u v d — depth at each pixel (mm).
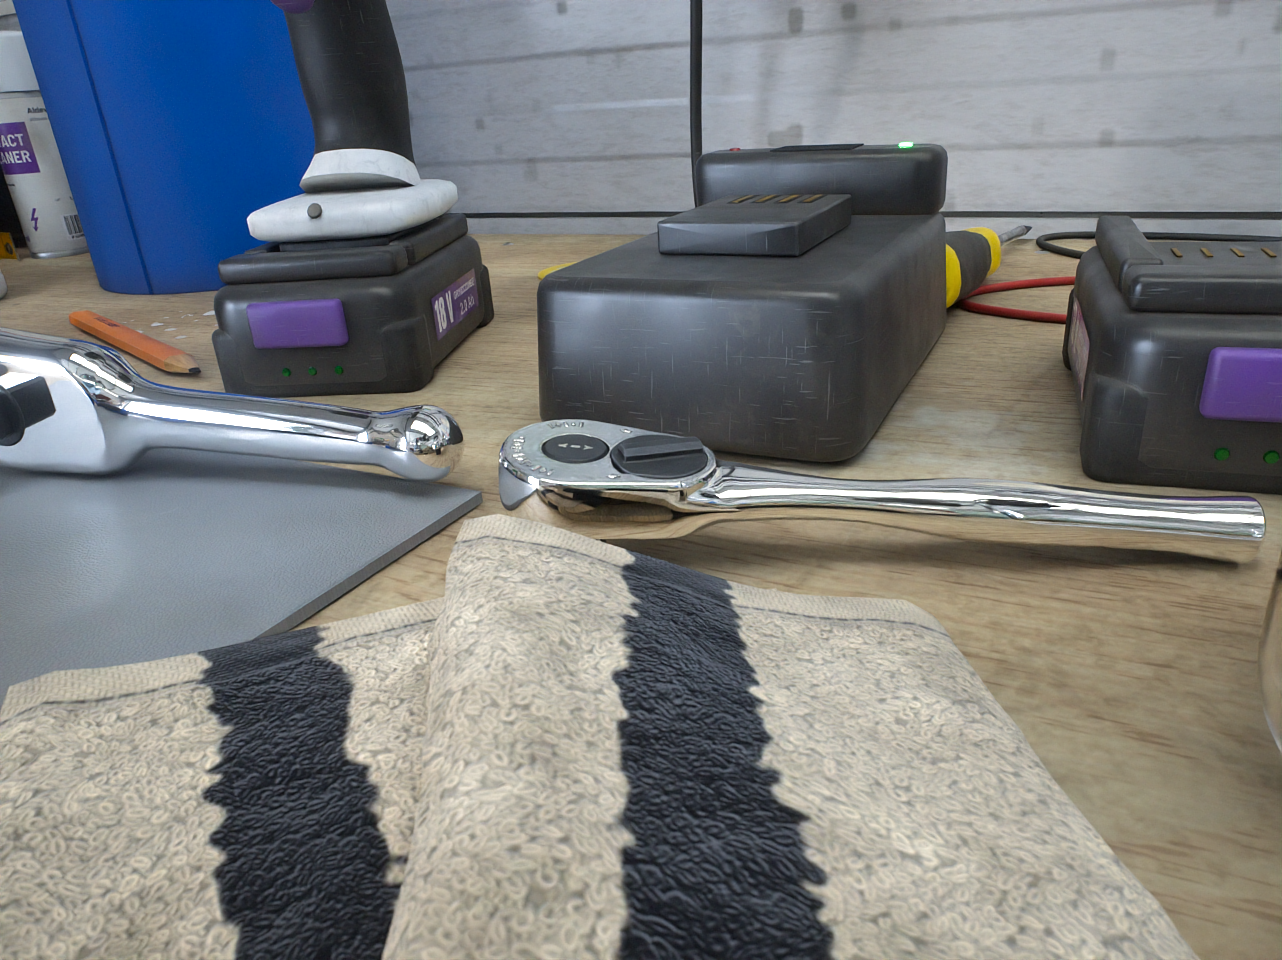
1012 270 453
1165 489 220
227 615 187
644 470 185
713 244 270
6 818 98
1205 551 182
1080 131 502
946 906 83
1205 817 126
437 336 348
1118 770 135
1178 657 159
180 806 105
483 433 287
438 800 89
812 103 556
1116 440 219
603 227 650
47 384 246
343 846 98
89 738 113
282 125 533
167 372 381
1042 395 285
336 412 233
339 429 232
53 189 722
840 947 75
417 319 329
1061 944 80
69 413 249
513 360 361
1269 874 116
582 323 255
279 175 540
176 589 198
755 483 187
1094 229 519
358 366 327
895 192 319
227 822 103
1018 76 504
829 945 75
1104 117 495
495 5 616
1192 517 180
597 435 198
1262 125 467
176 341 432
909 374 288
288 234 337
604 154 627
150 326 468
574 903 76
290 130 537
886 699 122
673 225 273
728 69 569
